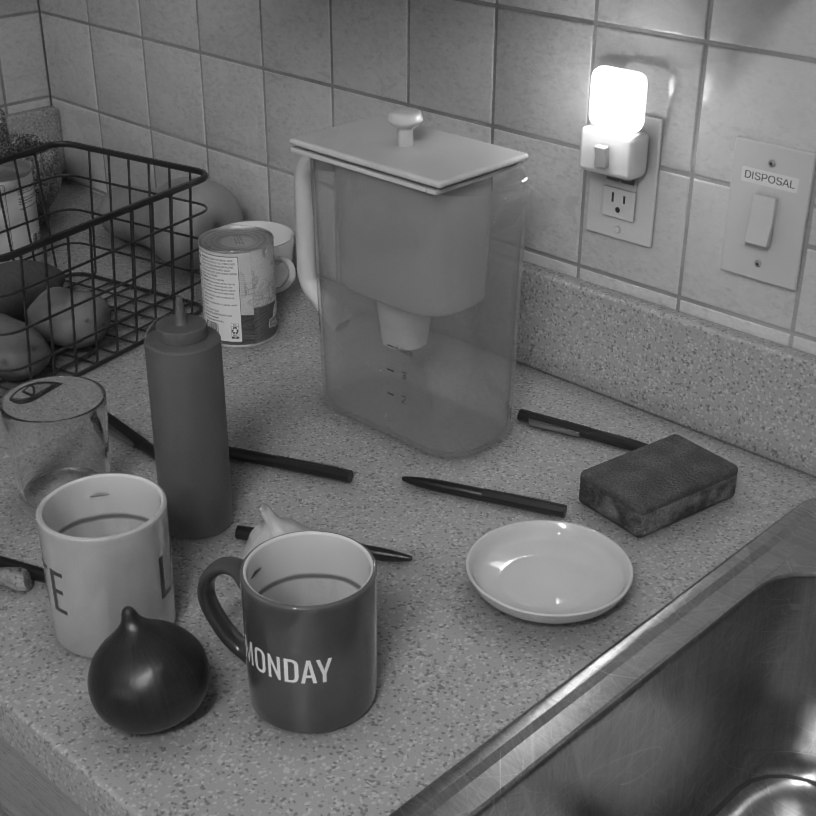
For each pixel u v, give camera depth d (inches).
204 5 57.74
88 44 64.91
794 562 38.48
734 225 42.51
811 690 39.66
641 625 35.64
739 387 43.76
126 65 63.29
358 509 41.09
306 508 41.13
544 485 42.45
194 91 60.28
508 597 36.43
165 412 37.59
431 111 50.49
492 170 40.70
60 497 34.80
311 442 44.91
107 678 30.83
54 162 62.69
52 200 63.64
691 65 41.93
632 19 42.89
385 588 37.34
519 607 35.96
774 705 40.04
